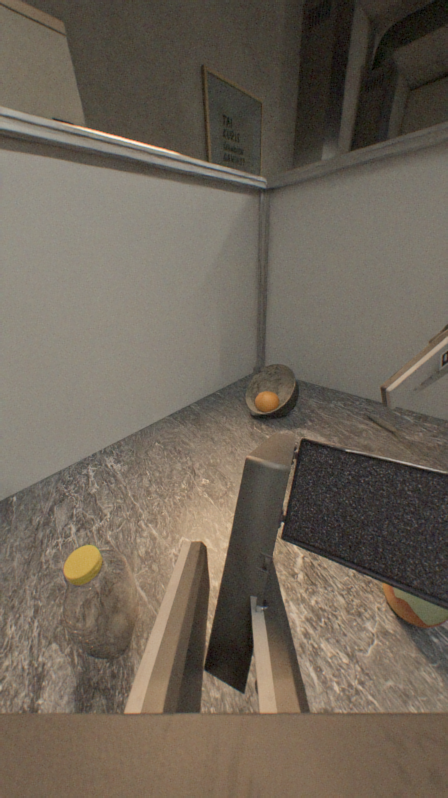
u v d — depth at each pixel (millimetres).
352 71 2171
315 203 850
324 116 1742
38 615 419
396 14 2091
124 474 694
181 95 1254
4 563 498
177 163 666
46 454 683
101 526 558
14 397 592
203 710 320
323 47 1619
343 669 345
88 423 740
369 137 2410
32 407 625
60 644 385
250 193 908
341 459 145
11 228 503
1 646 387
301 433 810
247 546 70
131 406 826
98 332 682
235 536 71
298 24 1627
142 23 1061
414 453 702
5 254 508
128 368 777
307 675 342
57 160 521
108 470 712
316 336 1026
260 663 51
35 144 491
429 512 127
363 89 2319
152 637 59
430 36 2330
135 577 462
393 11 2063
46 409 649
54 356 625
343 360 987
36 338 588
